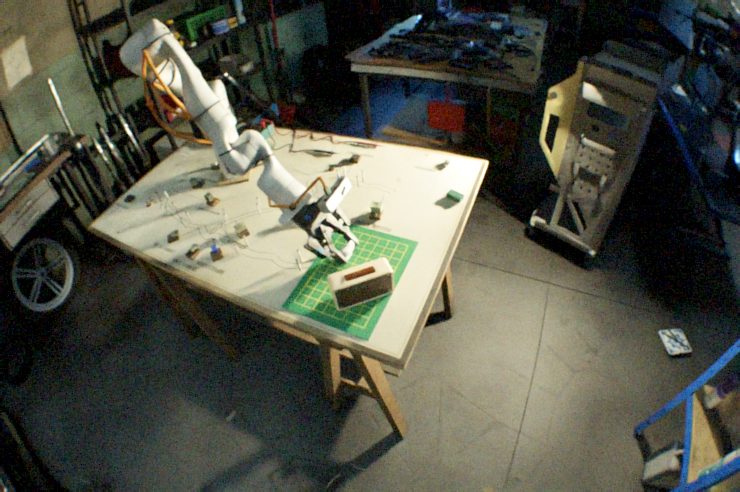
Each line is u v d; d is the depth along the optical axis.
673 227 1.992
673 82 1.058
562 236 1.808
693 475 0.693
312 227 0.816
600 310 1.645
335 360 1.064
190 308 1.344
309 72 3.122
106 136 1.948
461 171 1.133
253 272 0.901
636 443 1.178
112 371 1.560
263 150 0.755
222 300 1.469
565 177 1.640
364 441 1.333
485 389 1.444
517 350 1.552
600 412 1.303
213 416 1.416
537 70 1.941
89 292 1.942
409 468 1.248
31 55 1.402
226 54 3.107
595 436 1.237
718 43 1.572
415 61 2.076
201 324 1.402
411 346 0.736
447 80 1.973
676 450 0.931
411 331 0.760
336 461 1.282
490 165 2.520
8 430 1.070
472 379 1.481
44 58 1.520
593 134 1.409
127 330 1.737
